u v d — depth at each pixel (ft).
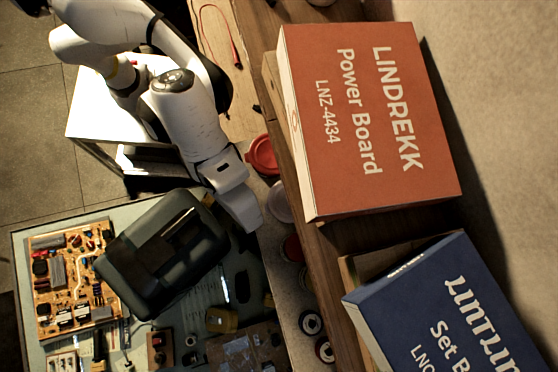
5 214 5.466
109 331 3.038
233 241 3.411
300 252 2.307
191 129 1.606
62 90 6.117
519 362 1.066
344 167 1.171
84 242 3.129
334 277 1.418
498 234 1.274
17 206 5.524
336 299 1.397
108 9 1.751
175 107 1.530
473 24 1.147
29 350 2.904
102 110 4.047
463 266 1.116
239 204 1.800
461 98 1.287
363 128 1.221
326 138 1.188
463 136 1.327
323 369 2.430
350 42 1.305
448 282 1.094
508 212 1.203
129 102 3.944
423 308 1.060
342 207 1.135
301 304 2.519
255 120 3.517
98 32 1.814
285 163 1.508
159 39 1.942
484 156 1.248
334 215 1.149
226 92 1.940
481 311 1.088
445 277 1.097
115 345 3.019
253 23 1.662
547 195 1.039
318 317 2.418
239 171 1.730
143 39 1.977
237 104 3.530
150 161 5.531
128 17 1.815
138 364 3.011
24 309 2.975
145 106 1.731
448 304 1.076
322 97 1.226
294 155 1.338
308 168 1.152
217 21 3.739
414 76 1.313
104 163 4.962
